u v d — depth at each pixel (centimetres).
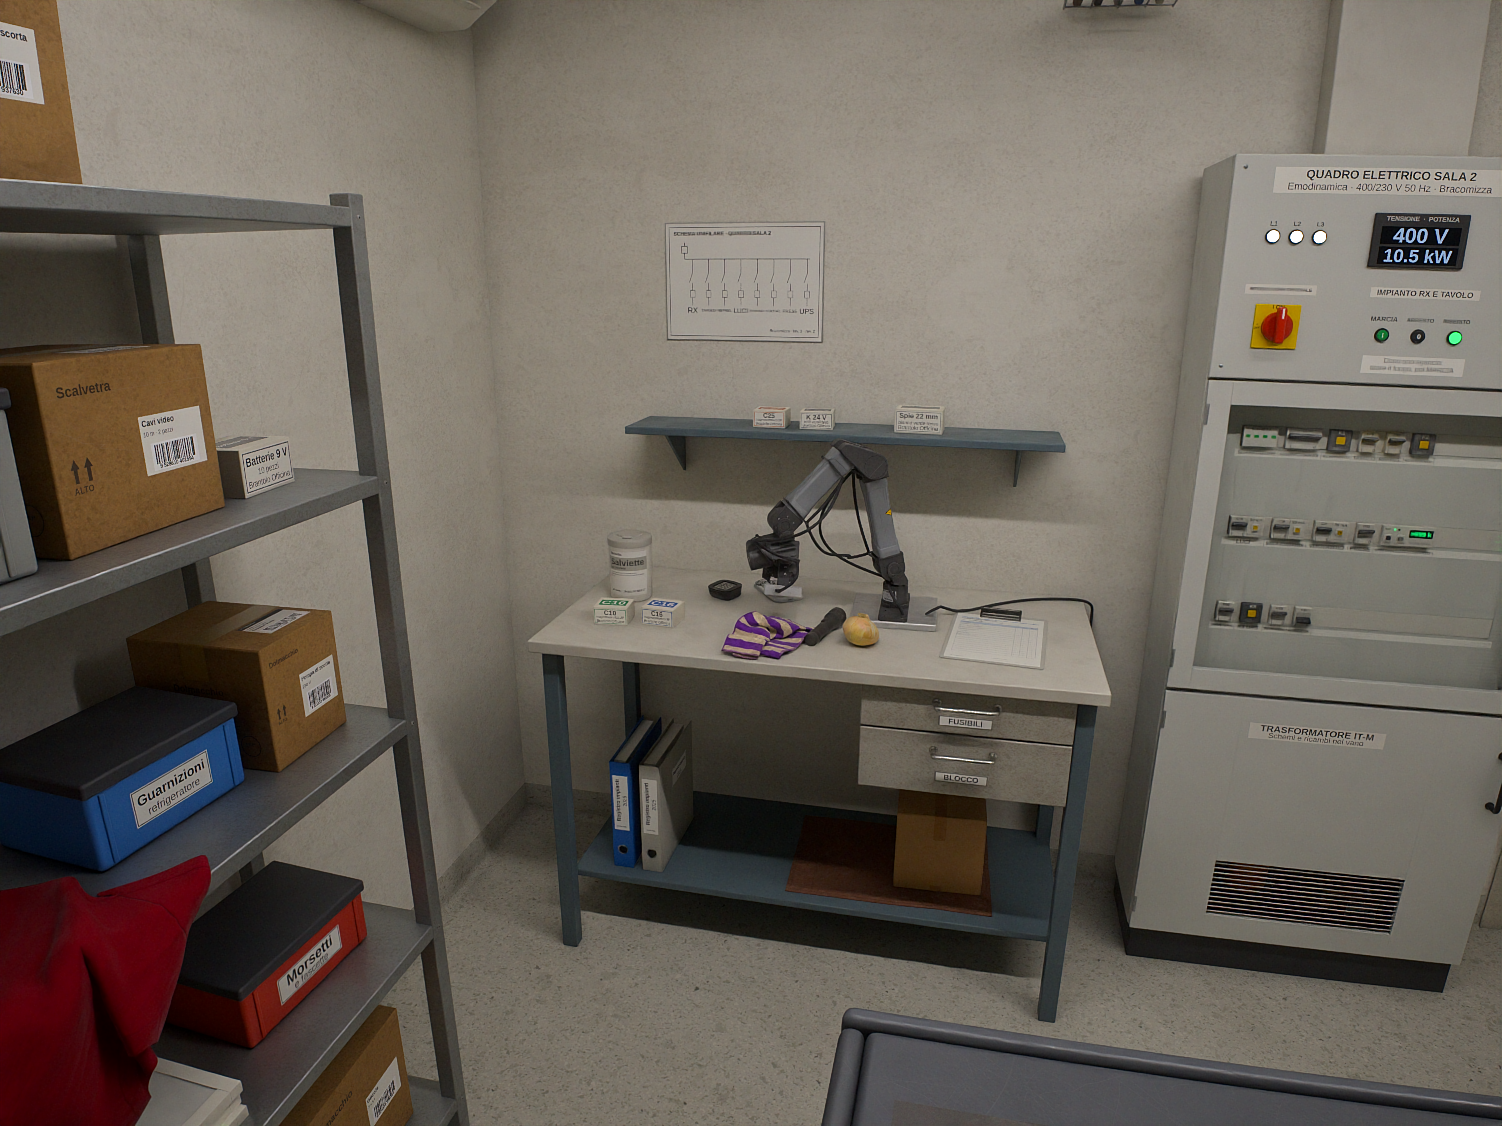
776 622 220.7
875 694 208.1
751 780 291.9
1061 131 221.8
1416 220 181.9
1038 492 247.4
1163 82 213.9
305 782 139.9
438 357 243.5
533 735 305.5
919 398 247.5
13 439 100.6
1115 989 233.9
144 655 141.0
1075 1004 229.2
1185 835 230.6
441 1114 181.4
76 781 113.9
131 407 111.1
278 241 183.6
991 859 257.5
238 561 179.8
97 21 139.9
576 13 238.7
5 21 88.9
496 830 293.0
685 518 272.0
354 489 142.4
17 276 131.7
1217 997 230.4
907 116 228.5
